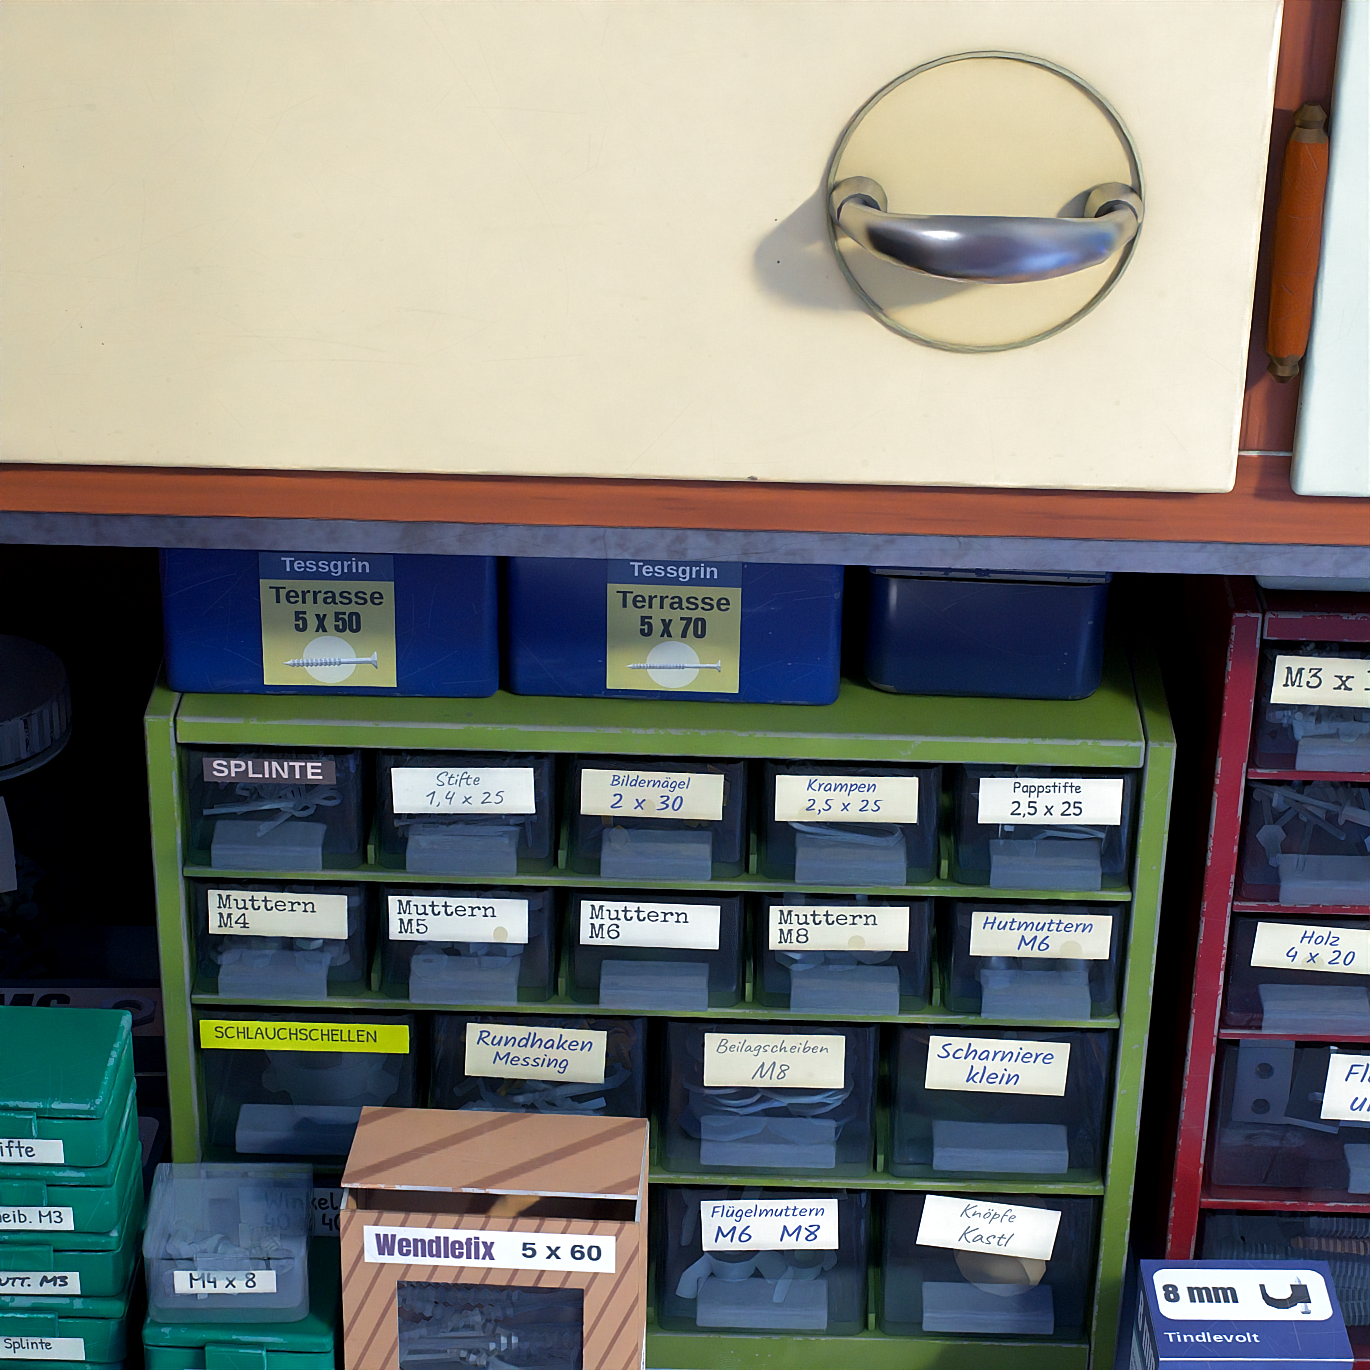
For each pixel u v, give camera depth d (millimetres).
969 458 749
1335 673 884
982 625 904
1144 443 747
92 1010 931
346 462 753
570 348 739
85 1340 929
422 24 706
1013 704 915
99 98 715
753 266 730
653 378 742
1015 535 766
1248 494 760
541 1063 950
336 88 713
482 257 730
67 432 751
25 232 729
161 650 1147
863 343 737
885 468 751
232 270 732
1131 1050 944
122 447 752
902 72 709
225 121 717
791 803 909
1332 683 886
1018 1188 966
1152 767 902
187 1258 921
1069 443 747
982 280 701
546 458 752
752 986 941
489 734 901
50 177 723
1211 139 714
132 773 1169
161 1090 1048
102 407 748
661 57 708
